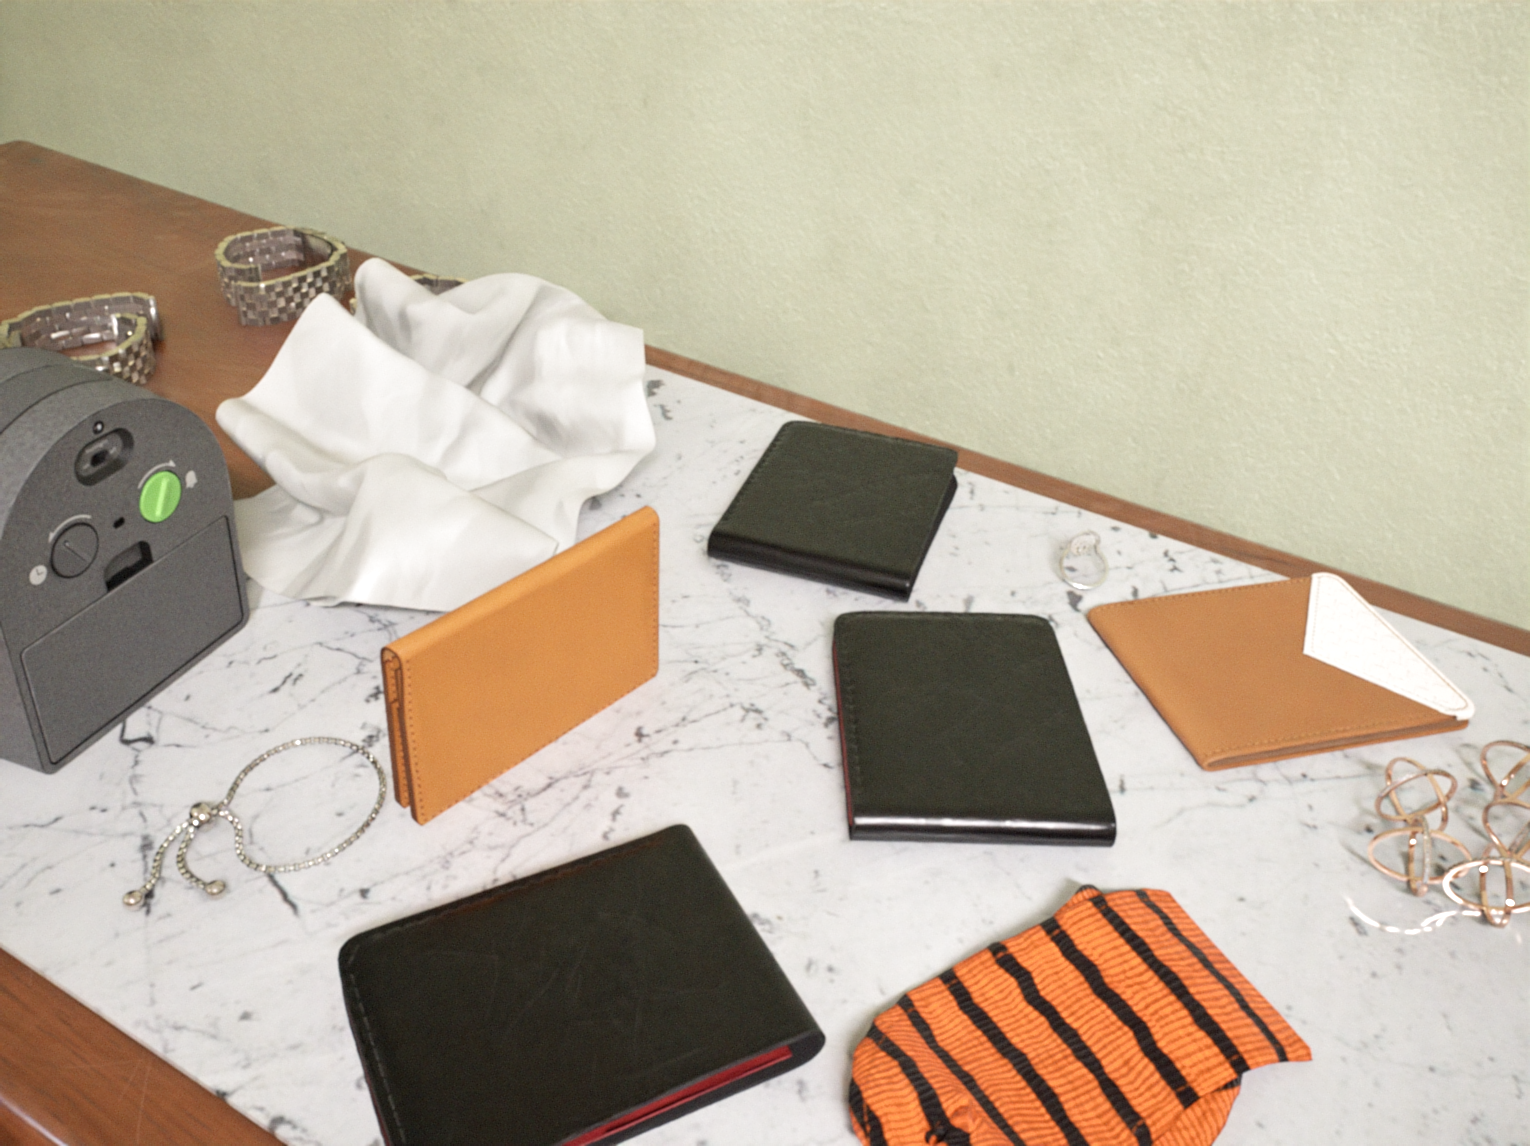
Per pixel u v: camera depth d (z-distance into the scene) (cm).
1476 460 59.1
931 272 68.4
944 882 41.5
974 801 42.5
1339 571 57.3
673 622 51.4
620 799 43.7
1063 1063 35.4
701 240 74.8
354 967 36.2
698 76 70.1
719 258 74.7
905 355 71.5
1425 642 52.9
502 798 43.4
